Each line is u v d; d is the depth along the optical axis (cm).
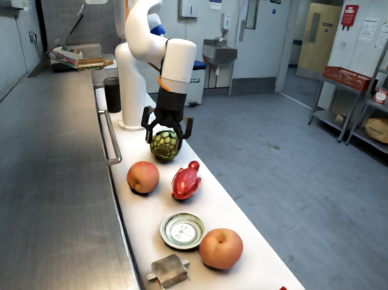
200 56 338.3
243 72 373.2
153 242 43.4
